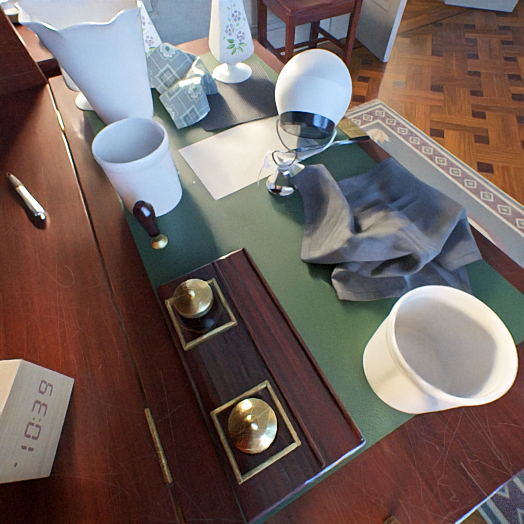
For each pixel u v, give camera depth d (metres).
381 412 0.311
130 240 0.436
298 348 0.329
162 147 0.387
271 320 0.347
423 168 1.562
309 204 0.456
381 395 0.309
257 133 0.555
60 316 0.377
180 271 0.406
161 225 0.448
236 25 0.573
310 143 0.536
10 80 0.637
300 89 0.445
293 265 0.406
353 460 0.291
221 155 0.525
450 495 0.276
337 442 0.282
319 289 0.387
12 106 0.623
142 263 0.415
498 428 0.302
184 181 0.495
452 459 0.289
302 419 0.293
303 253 0.408
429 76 2.034
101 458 0.297
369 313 0.368
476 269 0.396
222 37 0.576
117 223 0.453
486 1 2.478
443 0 2.631
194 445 0.300
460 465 0.287
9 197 0.487
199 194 0.479
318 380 0.311
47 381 0.293
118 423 0.312
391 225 0.389
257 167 0.507
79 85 0.421
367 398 0.318
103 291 0.394
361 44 2.294
